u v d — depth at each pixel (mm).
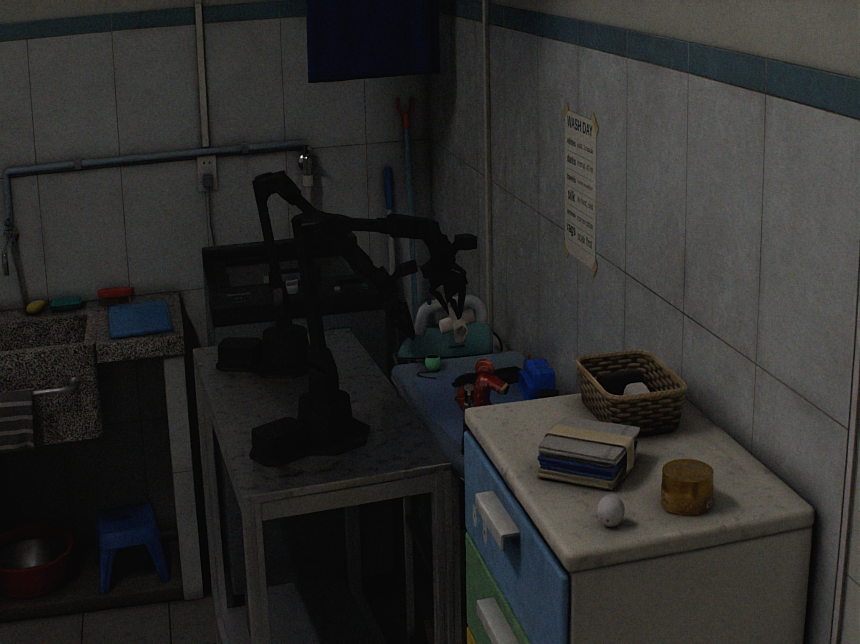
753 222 2001
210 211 4184
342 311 3702
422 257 4413
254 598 2561
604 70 2613
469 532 2307
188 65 4048
